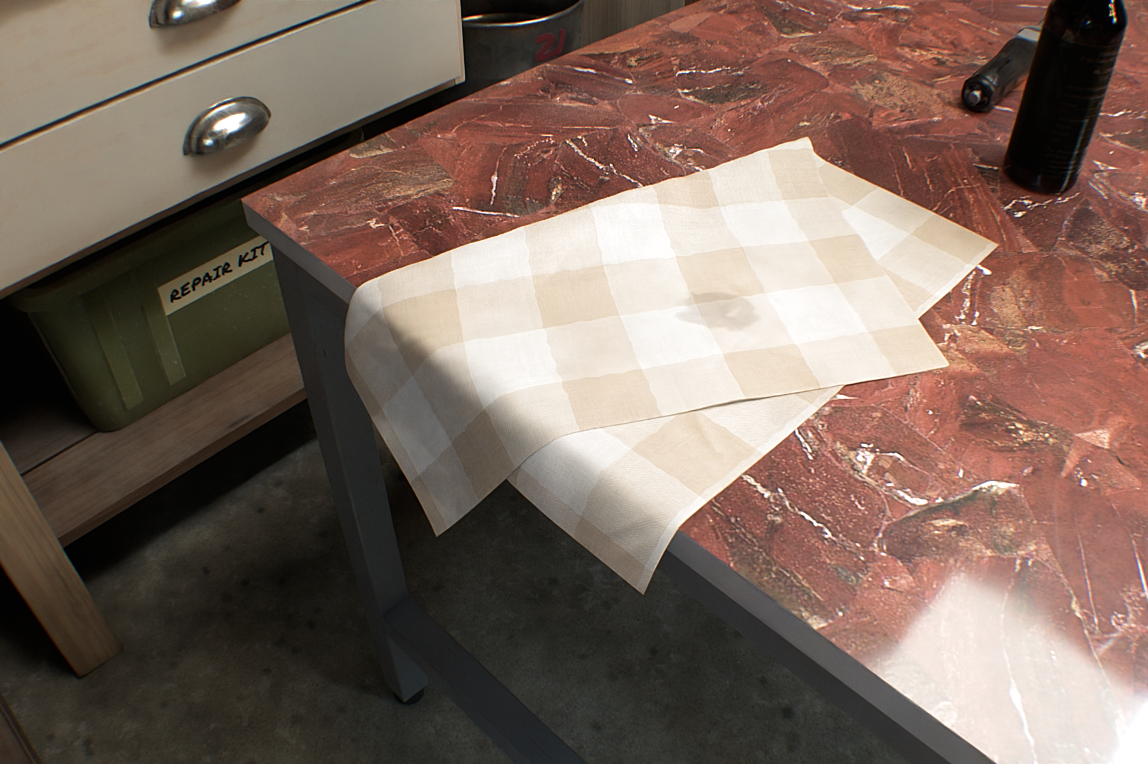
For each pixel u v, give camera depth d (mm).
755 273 642
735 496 509
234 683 1222
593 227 654
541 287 629
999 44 927
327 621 1294
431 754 1157
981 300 628
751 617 504
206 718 1185
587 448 532
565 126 789
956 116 812
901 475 518
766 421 546
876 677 433
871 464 524
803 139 735
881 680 431
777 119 800
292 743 1163
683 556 504
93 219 909
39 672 1224
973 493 508
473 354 583
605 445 533
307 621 1293
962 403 558
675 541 503
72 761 1134
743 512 501
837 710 1194
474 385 572
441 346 591
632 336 596
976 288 637
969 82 804
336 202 711
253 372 1323
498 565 1363
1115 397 561
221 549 1379
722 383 565
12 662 1233
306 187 726
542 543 1391
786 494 510
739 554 482
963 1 1008
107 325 1133
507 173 737
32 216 860
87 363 1144
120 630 1275
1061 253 668
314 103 1033
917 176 738
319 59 1008
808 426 545
